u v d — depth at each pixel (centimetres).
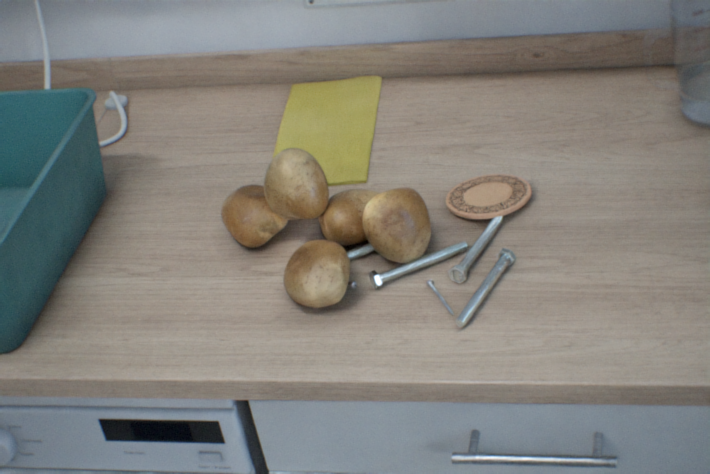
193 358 141.9
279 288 149.3
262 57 185.1
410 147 168.4
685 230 146.0
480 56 178.7
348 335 140.8
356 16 181.5
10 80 195.6
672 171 155.2
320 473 149.2
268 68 186.0
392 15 180.4
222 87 188.9
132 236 162.3
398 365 135.8
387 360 136.6
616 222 149.1
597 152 160.8
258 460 153.9
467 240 150.8
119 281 155.2
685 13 172.3
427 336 138.7
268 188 150.2
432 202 157.9
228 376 138.6
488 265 146.6
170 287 152.7
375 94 180.0
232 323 145.6
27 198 146.2
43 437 154.2
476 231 151.9
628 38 173.0
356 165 166.3
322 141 172.4
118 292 153.5
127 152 178.6
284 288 149.1
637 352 131.7
